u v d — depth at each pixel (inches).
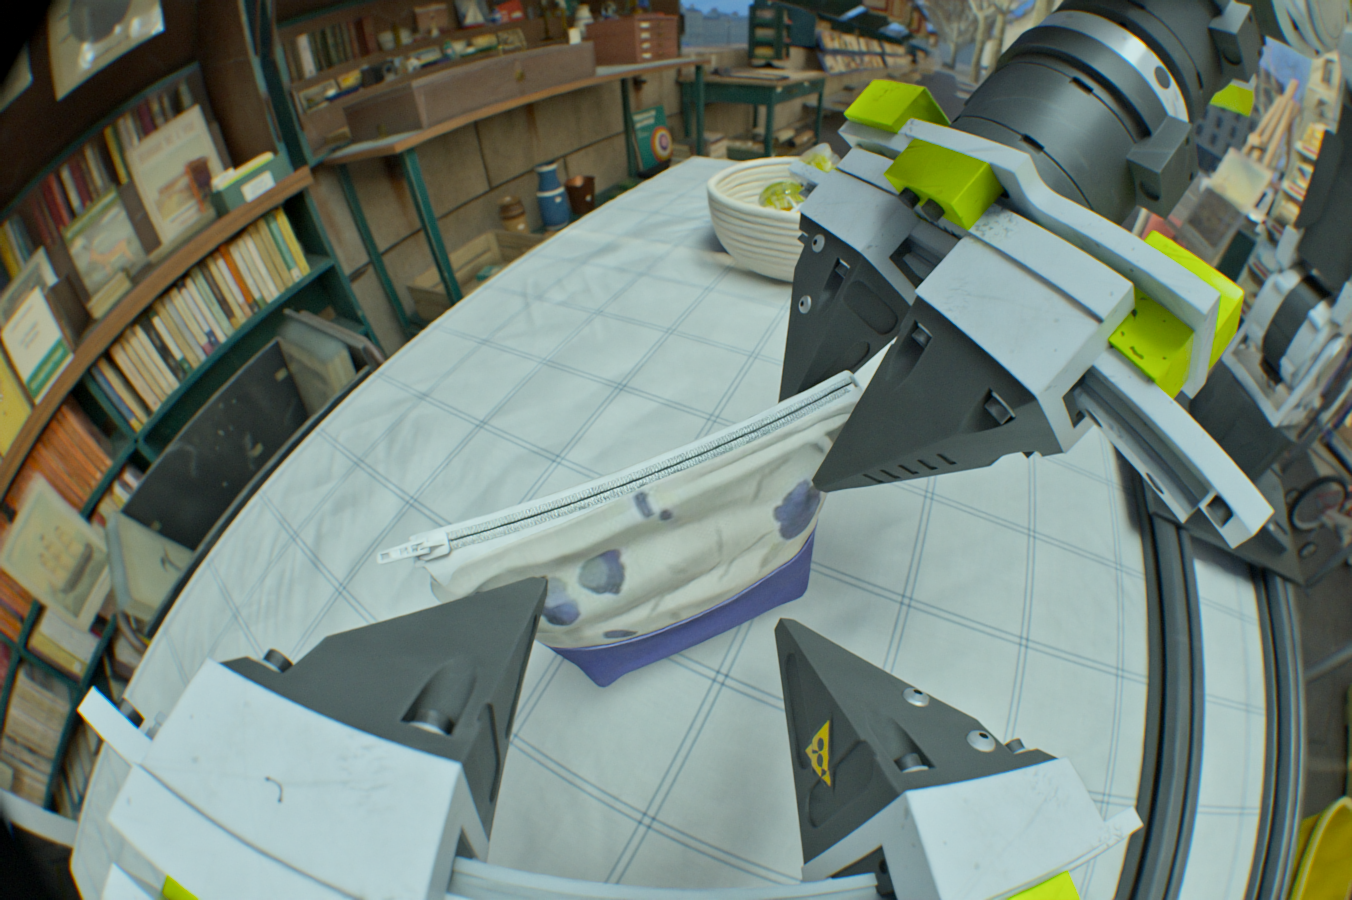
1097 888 4.55
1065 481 11.38
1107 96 2.54
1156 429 2.47
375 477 11.60
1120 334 2.69
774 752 7.52
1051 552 9.94
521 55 32.40
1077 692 7.59
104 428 18.61
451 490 11.36
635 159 85.03
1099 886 4.57
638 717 7.96
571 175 71.22
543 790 6.93
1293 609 6.30
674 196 24.48
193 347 22.20
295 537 10.15
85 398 14.86
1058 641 8.43
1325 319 4.43
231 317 24.88
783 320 16.06
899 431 4.31
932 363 3.92
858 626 9.10
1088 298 2.65
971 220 3.55
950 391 3.73
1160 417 2.38
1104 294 2.55
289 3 25.06
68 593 10.58
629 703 8.14
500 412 13.21
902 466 4.60
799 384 5.91
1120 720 6.93
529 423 12.90
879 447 4.56
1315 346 4.87
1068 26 2.57
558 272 18.71
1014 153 2.95
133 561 10.60
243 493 13.67
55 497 9.89
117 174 16.64
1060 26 2.58
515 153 58.35
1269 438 7.38
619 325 15.92
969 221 3.56
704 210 22.93
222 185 19.82
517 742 7.50
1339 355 4.45
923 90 4.32
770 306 16.65
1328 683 20.72
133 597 9.09
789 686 4.05
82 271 14.70
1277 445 7.17
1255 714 5.70
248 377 20.10
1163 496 2.53
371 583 9.48
